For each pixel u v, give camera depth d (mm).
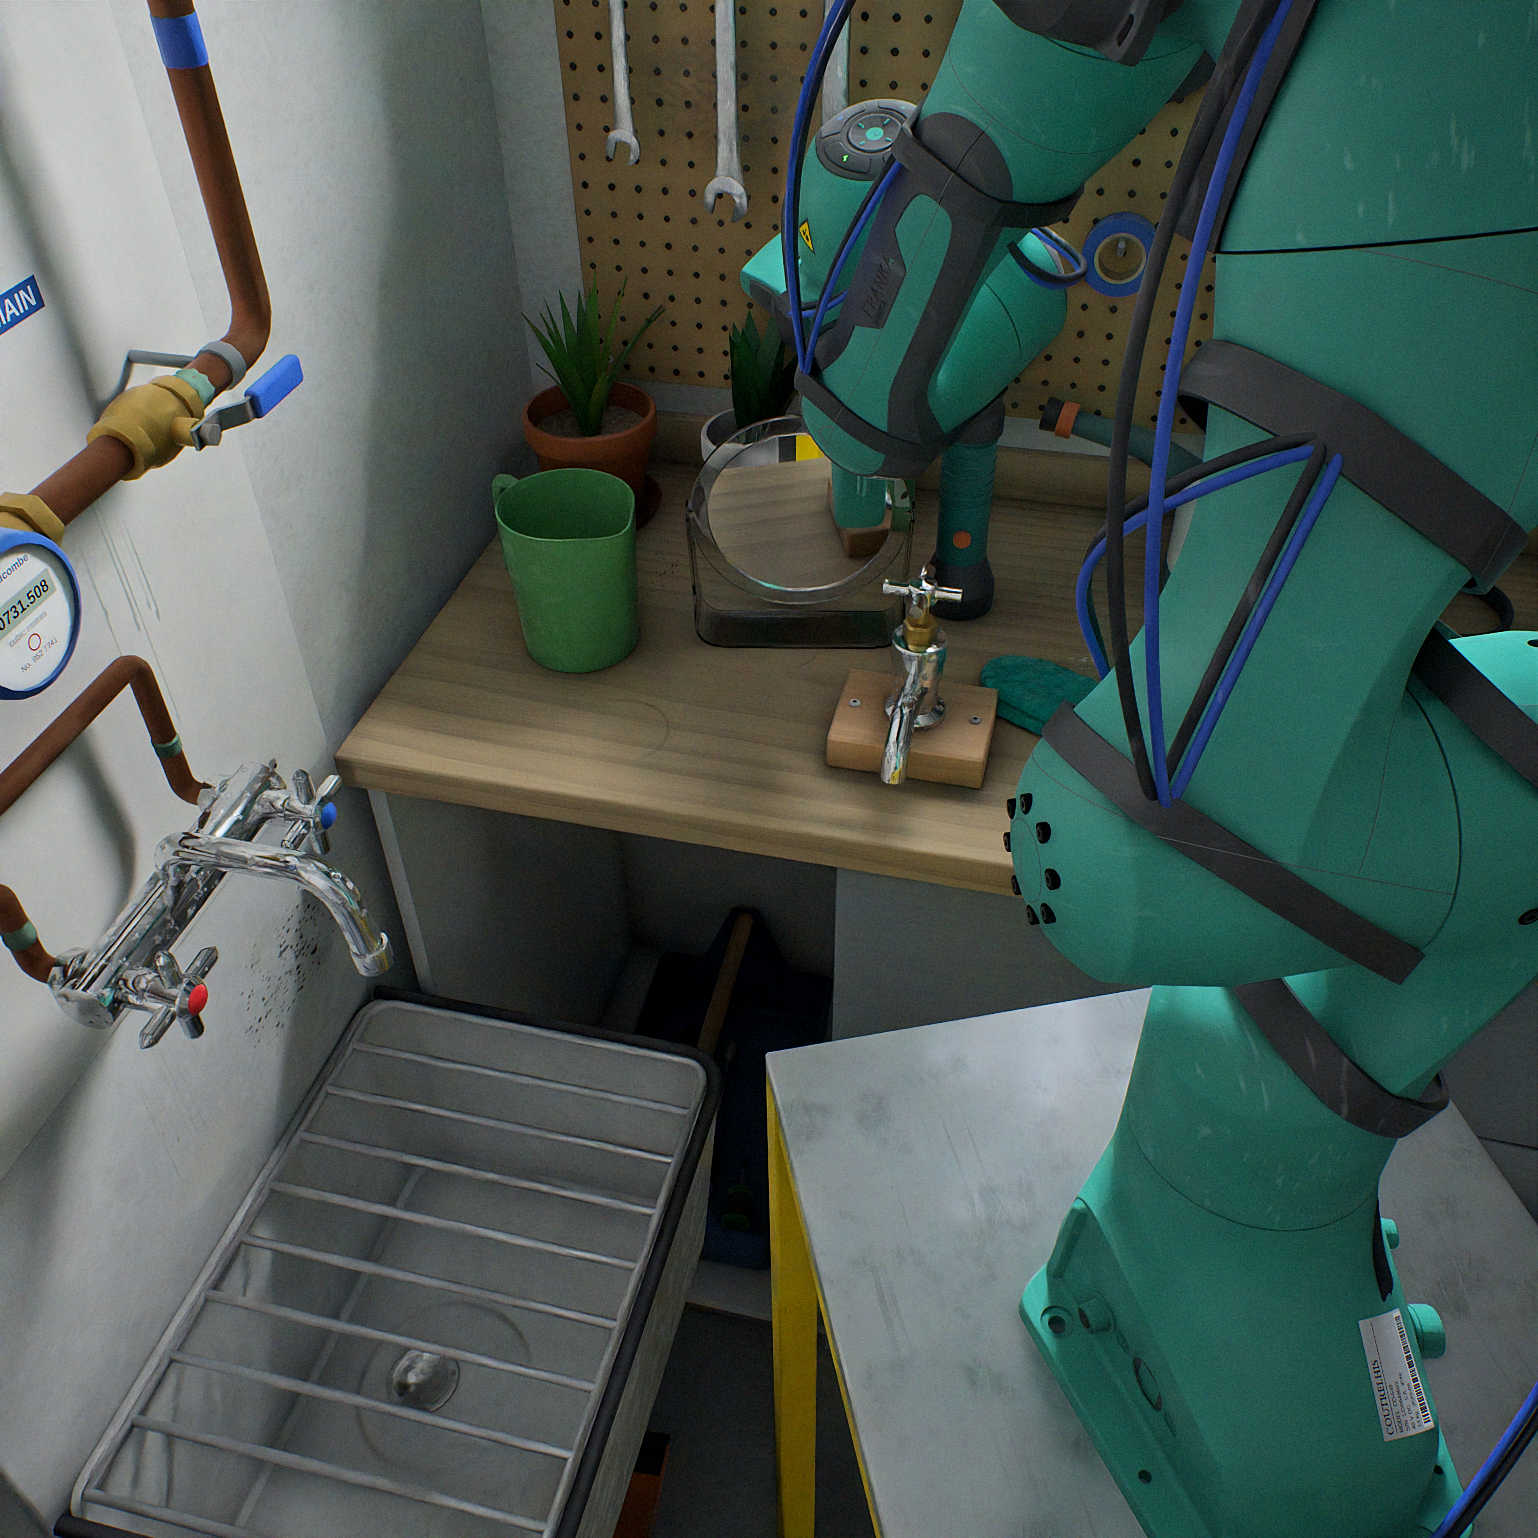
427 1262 1307
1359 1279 626
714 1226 1564
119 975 781
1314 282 420
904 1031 862
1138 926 465
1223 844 451
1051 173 660
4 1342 871
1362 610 437
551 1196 1355
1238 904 461
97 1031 899
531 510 1189
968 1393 696
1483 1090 1058
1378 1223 640
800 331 801
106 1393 982
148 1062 967
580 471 1182
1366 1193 608
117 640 861
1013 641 1217
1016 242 701
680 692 1172
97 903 880
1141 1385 670
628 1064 1240
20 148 734
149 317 847
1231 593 460
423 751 1121
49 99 749
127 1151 960
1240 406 437
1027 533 1346
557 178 1316
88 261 792
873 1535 1510
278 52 964
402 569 1243
